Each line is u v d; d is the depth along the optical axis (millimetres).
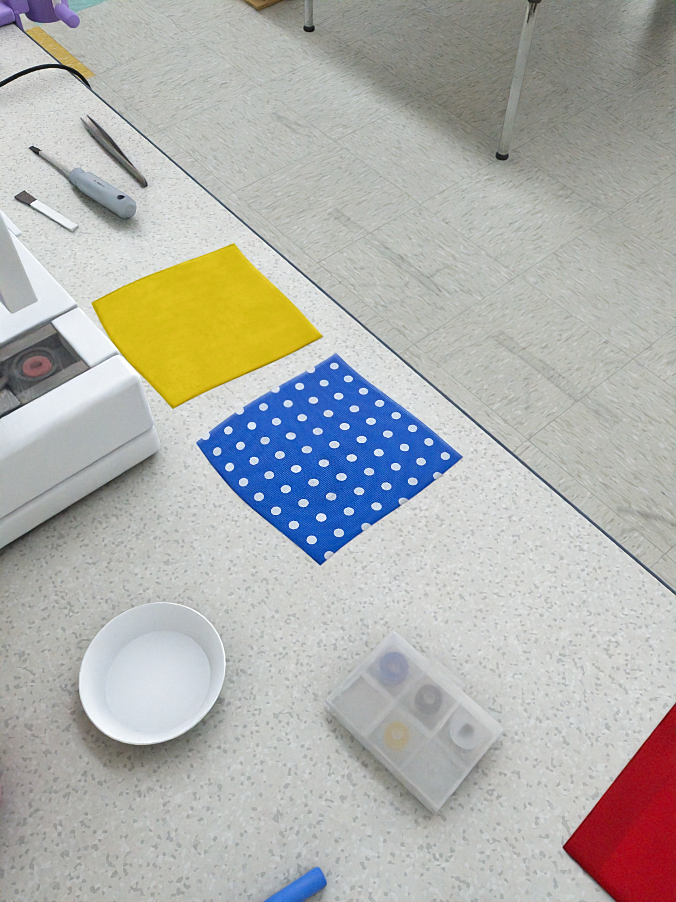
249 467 542
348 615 483
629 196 1859
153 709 447
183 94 2071
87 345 490
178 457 546
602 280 1703
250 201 1838
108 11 2292
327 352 601
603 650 472
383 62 2164
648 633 479
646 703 455
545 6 2331
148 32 2234
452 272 1713
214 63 2153
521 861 409
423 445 553
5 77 798
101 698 447
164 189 706
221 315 621
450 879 404
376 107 2049
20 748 438
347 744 440
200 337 608
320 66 2151
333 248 1752
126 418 494
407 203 1839
